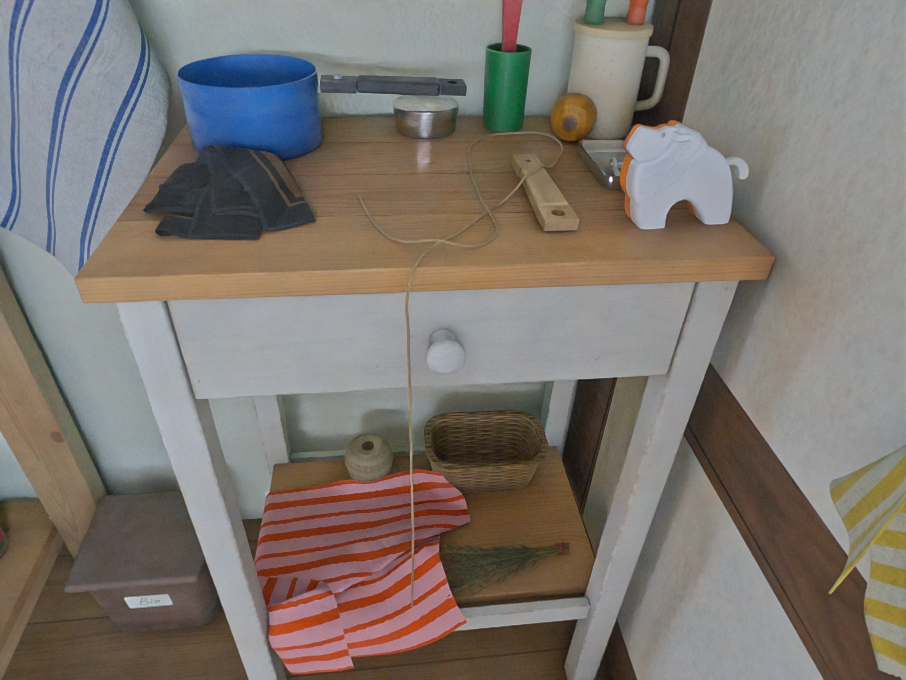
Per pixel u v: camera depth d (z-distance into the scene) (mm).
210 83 724
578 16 788
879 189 446
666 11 752
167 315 519
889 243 440
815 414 523
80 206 737
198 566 996
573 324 572
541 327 570
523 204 605
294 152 678
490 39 792
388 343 561
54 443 1019
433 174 660
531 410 1206
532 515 1033
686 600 771
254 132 645
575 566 958
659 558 844
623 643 989
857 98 463
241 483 1237
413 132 744
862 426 472
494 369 595
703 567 725
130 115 700
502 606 905
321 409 1142
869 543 328
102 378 1043
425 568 903
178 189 566
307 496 1049
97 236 761
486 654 1091
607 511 1040
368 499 1047
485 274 511
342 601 896
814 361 522
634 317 576
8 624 994
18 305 906
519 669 1072
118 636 1097
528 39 798
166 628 1103
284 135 660
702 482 718
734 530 655
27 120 691
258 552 962
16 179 773
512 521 1022
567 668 1055
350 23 763
